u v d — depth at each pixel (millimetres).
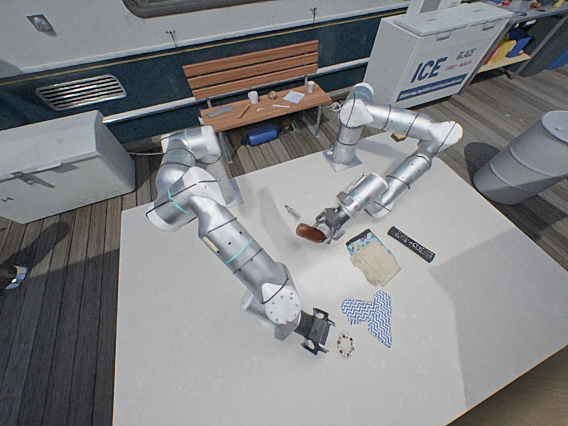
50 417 1256
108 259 1788
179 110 2589
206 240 503
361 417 670
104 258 1794
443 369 732
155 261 961
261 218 1076
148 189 2199
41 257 1807
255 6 2086
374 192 830
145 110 2418
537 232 1861
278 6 2157
